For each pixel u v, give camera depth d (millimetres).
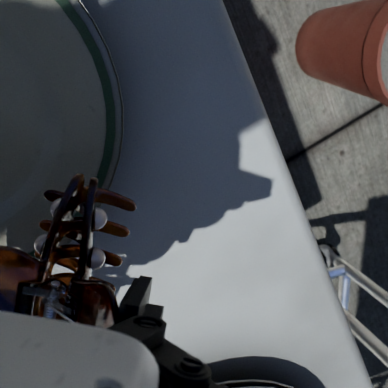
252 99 255
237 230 284
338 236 1323
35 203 218
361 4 869
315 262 317
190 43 231
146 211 257
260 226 289
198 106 245
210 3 228
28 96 203
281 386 325
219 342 313
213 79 242
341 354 363
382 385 1671
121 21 216
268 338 328
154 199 256
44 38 192
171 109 240
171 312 289
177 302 288
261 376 340
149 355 102
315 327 341
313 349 349
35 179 216
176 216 265
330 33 910
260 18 1003
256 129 262
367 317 1501
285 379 351
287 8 1016
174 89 237
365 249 1382
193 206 266
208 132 252
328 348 355
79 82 203
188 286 286
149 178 250
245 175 271
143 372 91
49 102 205
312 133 1161
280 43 1041
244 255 293
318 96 1127
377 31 763
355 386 385
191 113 245
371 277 1437
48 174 216
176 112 242
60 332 100
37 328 100
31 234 221
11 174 213
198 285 289
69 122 209
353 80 872
